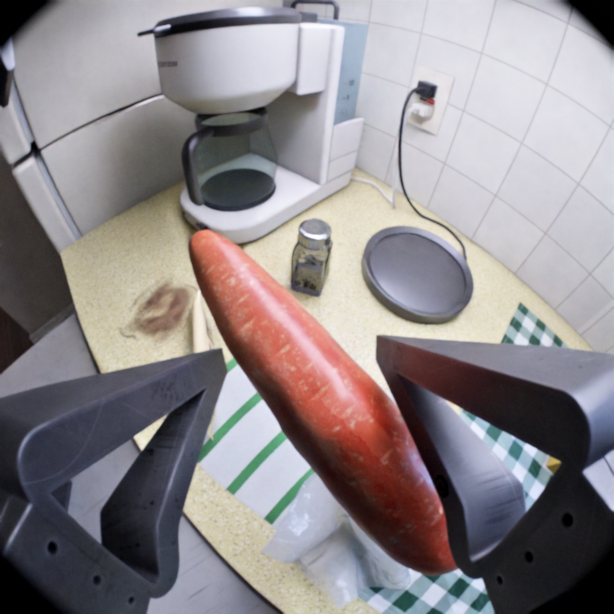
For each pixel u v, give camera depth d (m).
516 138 0.323
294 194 0.461
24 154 0.283
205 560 0.255
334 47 0.284
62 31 0.192
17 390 0.336
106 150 0.404
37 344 0.393
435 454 0.058
